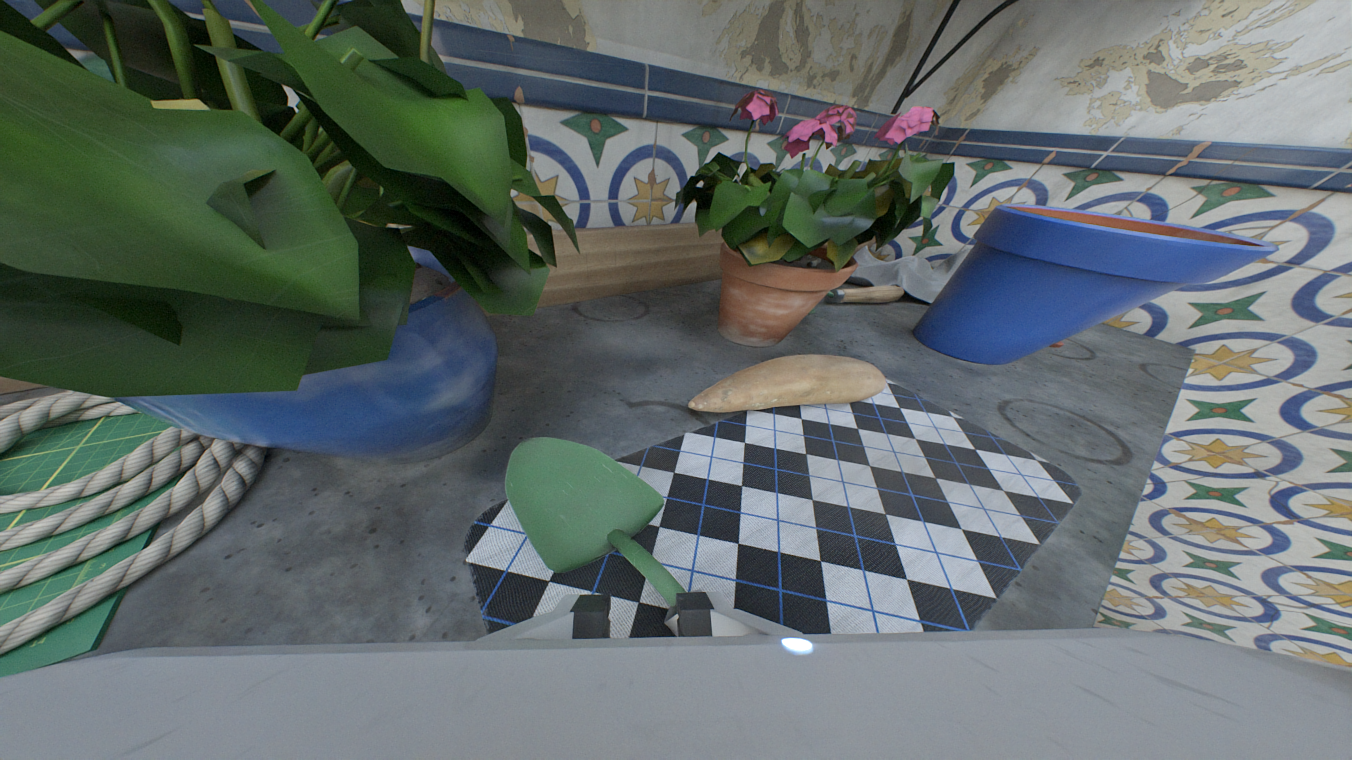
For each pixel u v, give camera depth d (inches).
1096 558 7.62
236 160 2.20
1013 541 7.63
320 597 5.80
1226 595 21.81
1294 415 16.82
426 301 4.79
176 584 5.78
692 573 6.49
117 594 5.53
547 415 9.83
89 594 5.22
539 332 13.61
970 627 6.14
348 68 2.43
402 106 2.92
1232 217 15.56
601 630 3.23
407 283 4.02
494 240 3.56
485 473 8.07
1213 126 14.97
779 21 12.00
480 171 3.48
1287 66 13.31
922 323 15.60
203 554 6.18
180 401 4.05
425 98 3.25
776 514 7.68
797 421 10.33
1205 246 8.65
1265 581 20.23
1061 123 17.96
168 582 5.79
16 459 7.27
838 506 7.99
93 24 4.42
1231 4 13.53
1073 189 18.61
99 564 5.84
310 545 6.46
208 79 5.15
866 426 10.41
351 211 7.37
